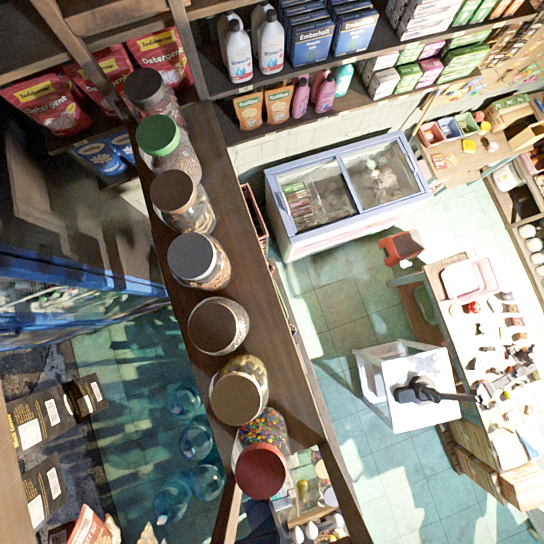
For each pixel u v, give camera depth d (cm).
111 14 52.1
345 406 246.9
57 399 42.6
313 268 267.5
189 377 252.8
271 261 159.4
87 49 58.7
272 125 120.3
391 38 92.7
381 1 95.5
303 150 195.9
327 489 123.9
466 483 233.7
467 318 181.7
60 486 37.8
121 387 251.6
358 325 258.5
